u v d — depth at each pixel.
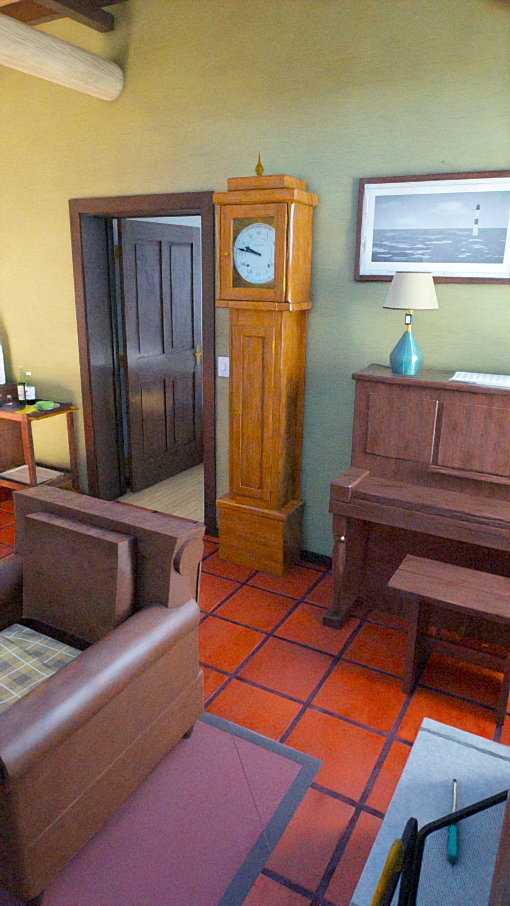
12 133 3.955
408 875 0.701
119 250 4.162
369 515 2.708
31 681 1.869
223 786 2.040
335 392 3.280
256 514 3.417
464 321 2.858
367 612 3.116
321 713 2.395
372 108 2.817
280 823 1.904
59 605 2.123
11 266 4.270
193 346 5.049
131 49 3.364
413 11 2.628
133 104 3.447
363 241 2.983
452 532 2.536
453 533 2.534
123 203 3.639
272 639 2.873
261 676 2.610
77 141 3.709
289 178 2.885
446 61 2.616
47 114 3.772
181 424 5.080
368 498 2.692
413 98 2.720
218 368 3.609
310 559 3.619
